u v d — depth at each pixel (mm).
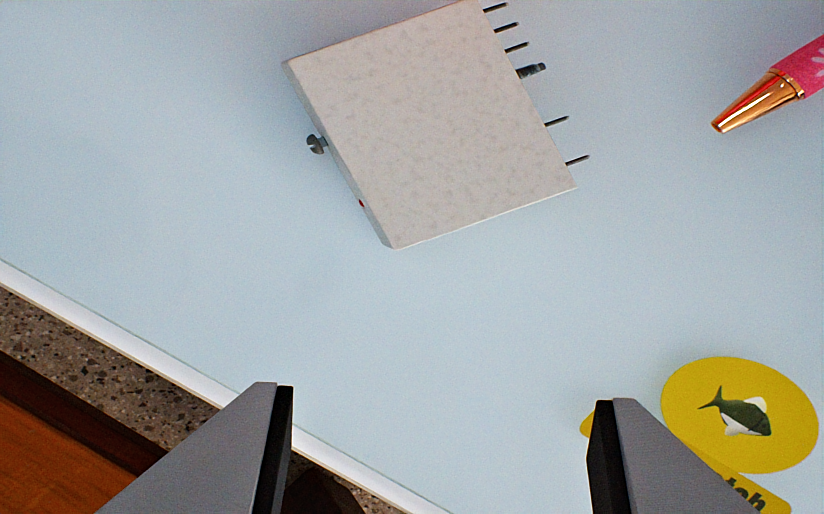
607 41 327
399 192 305
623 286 334
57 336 1062
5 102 308
